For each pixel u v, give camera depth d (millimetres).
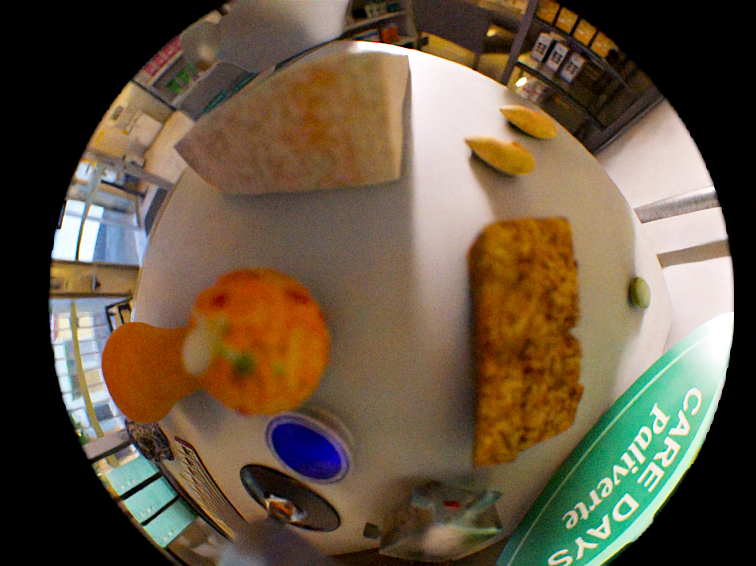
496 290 58
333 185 78
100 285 434
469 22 341
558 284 59
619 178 225
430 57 76
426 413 80
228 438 90
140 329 58
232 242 86
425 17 439
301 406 83
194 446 95
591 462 55
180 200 92
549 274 59
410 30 671
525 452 76
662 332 64
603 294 71
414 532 53
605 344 71
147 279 96
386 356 80
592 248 72
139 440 64
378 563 64
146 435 77
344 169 67
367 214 80
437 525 50
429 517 56
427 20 465
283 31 59
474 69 743
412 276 79
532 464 75
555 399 59
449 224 78
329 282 82
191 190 90
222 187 76
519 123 67
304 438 71
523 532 51
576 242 73
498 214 76
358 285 81
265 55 85
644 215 103
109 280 553
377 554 75
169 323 93
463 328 78
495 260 55
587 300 73
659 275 64
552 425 58
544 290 60
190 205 90
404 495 81
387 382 81
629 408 54
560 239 57
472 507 61
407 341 80
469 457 78
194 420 93
